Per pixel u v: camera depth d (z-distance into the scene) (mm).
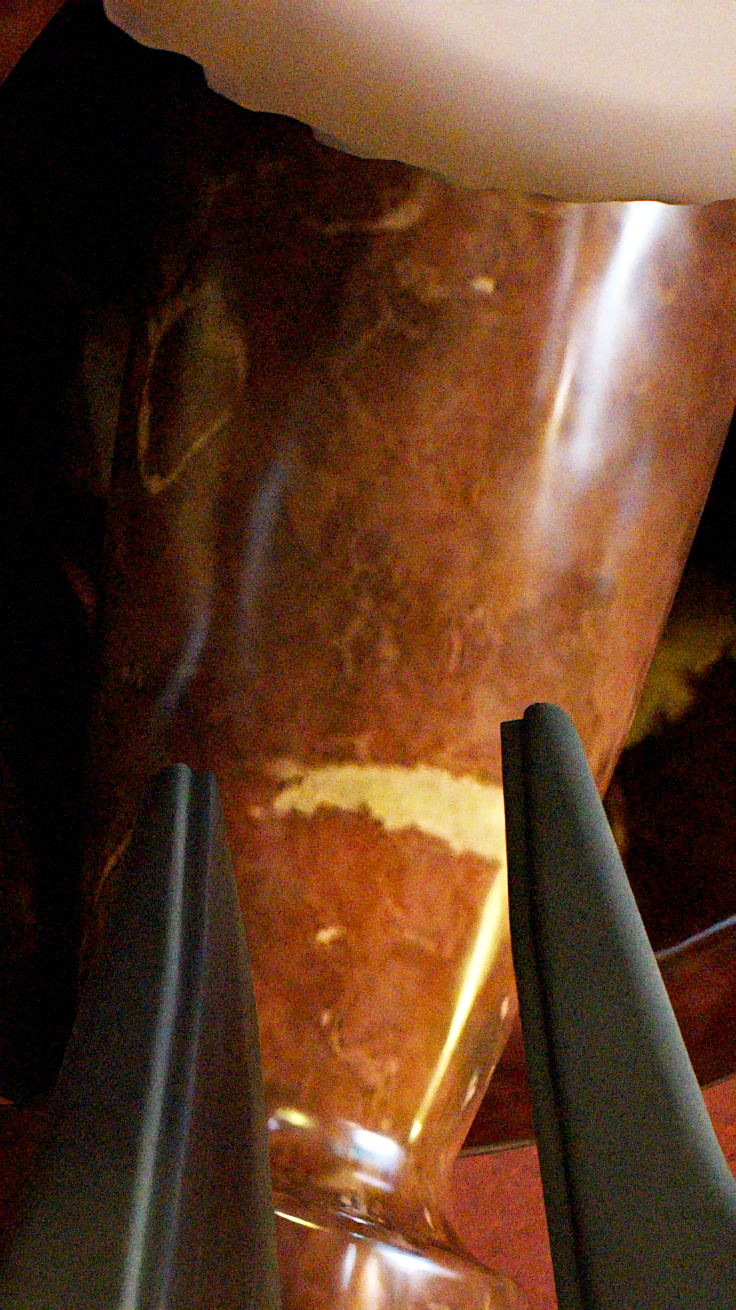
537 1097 132
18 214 244
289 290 190
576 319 188
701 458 198
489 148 81
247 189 192
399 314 188
